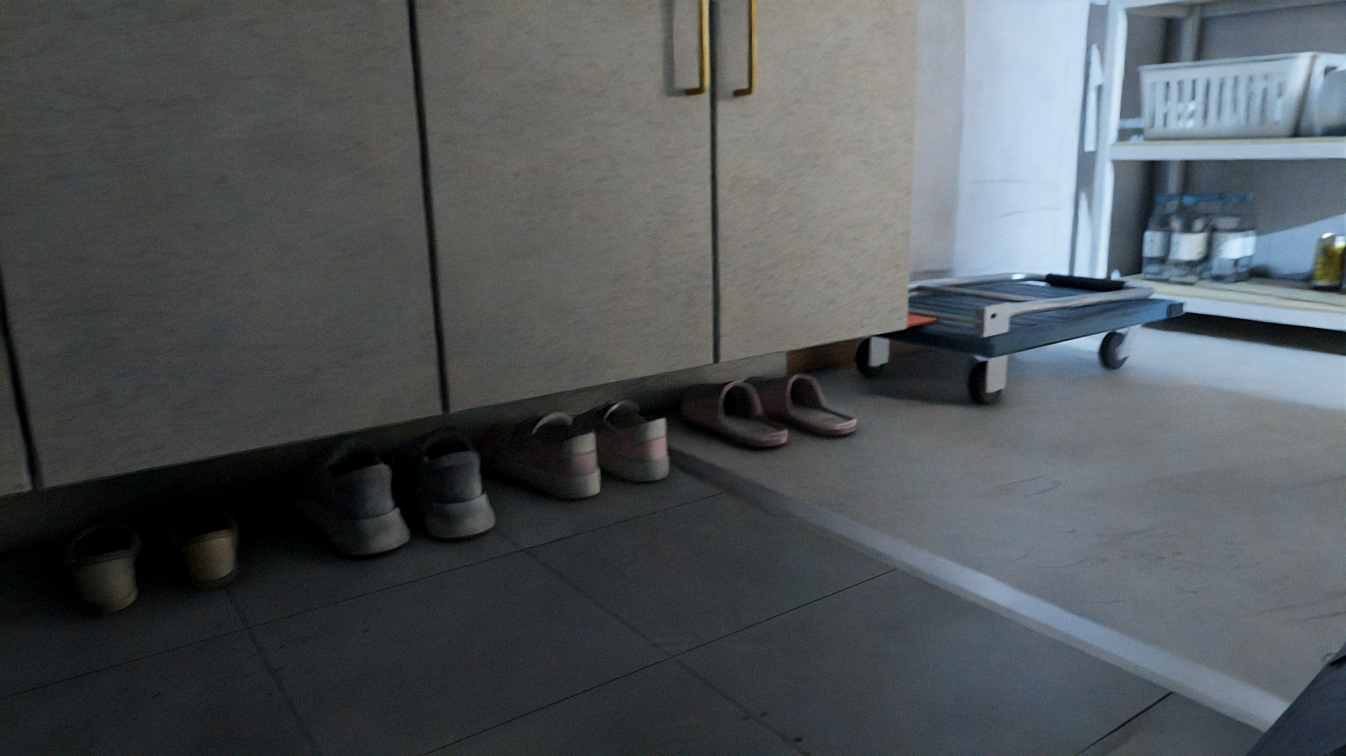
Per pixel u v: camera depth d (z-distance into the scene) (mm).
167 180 888
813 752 716
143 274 891
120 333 889
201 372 936
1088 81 2299
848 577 1004
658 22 1164
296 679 833
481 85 1048
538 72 1085
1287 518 1130
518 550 1092
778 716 762
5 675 851
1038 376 1838
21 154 821
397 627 921
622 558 1064
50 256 846
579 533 1136
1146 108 2213
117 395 897
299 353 987
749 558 1056
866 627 899
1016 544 1076
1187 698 773
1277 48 2258
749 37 1208
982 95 2082
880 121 1416
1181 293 2161
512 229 1101
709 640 882
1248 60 2015
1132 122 2442
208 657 874
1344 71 2053
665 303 1248
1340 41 2152
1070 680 803
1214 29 2366
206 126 899
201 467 1230
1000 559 1038
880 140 1424
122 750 739
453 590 996
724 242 1286
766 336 1362
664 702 785
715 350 1318
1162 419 1538
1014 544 1076
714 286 1297
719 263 1288
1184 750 708
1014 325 1647
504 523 1173
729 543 1097
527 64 1075
